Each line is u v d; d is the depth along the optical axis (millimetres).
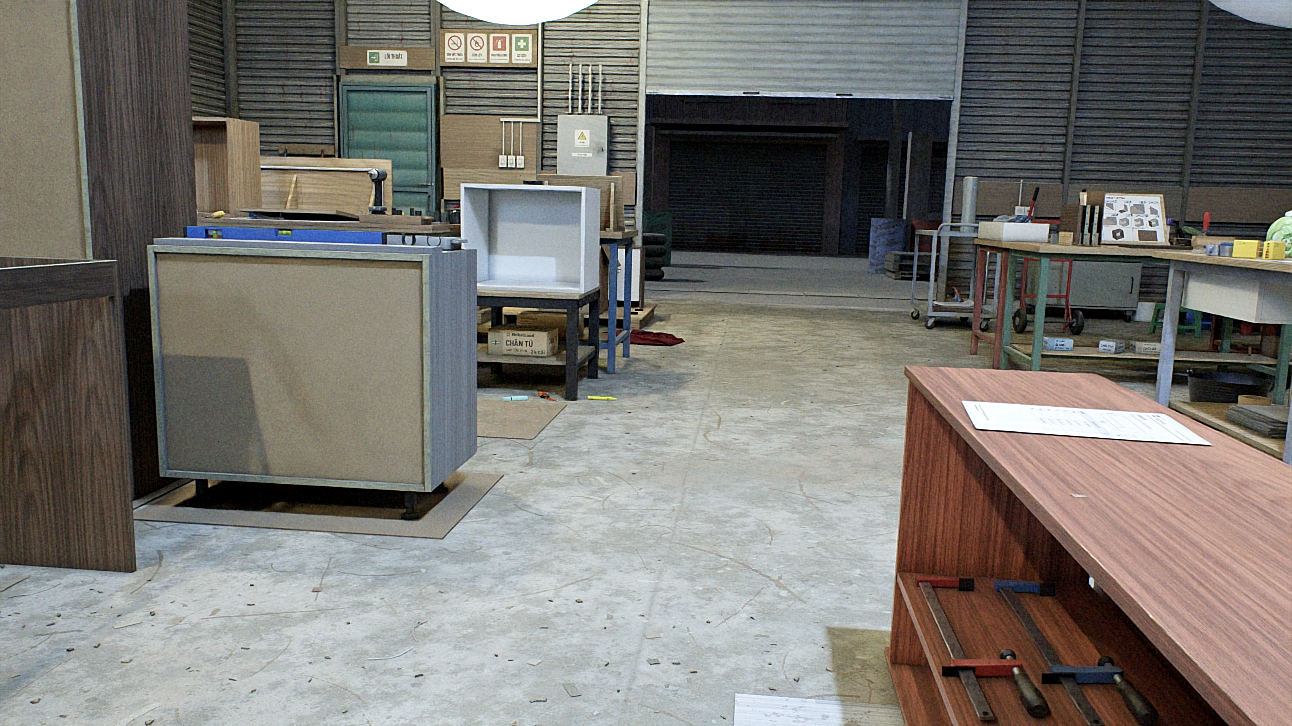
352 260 2666
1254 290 3261
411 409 2717
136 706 1748
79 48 2591
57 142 2649
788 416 4426
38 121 2645
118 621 2094
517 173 10034
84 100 2619
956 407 1500
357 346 2704
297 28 10124
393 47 9942
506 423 4092
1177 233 9501
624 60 9848
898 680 1859
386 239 2838
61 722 1688
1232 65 9276
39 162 2663
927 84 9421
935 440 1850
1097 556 847
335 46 10014
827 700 1836
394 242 2910
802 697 1852
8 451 2346
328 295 2689
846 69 9476
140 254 2888
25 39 2612
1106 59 9399
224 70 10264
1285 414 3385
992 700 1399
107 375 2289
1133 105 9439
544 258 5100
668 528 2815
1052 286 9088
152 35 2898
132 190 2837
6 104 2646
